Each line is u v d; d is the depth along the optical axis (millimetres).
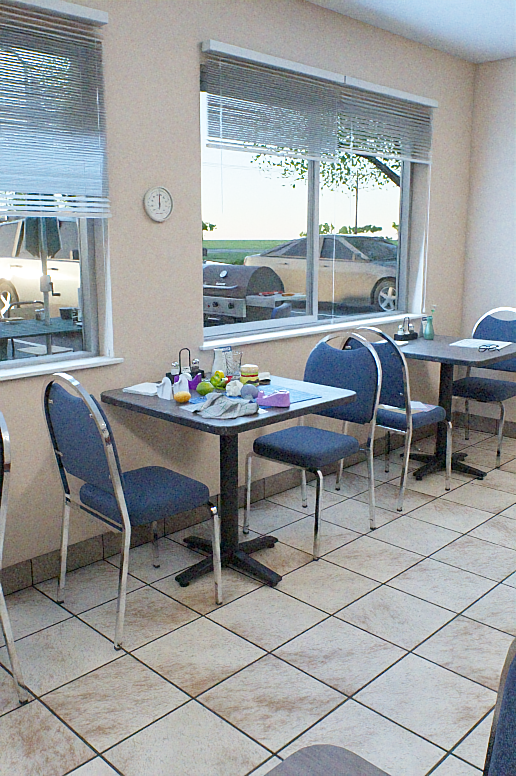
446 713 2011
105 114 2657
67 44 2506
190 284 3130
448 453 3758
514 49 4252
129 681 2163
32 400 2654
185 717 1998
